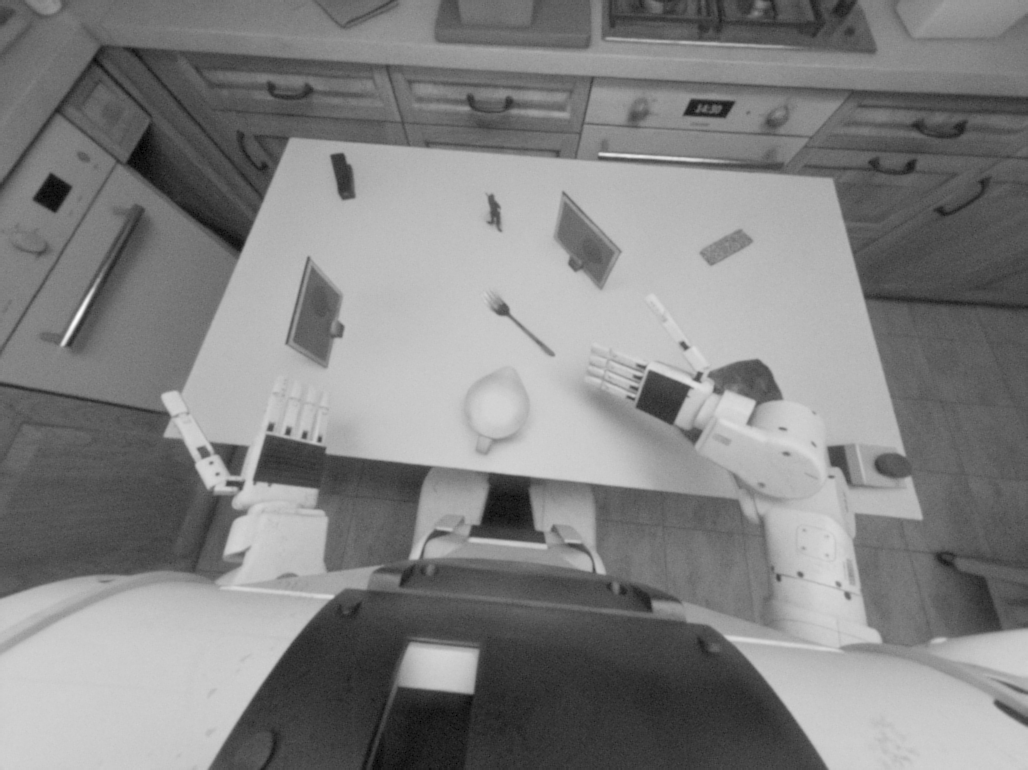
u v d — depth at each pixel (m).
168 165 1.031
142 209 0.838
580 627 0.087
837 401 0.627
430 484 0.921
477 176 0.803
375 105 0.856
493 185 0.794
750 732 0.064
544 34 0.682
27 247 0.674
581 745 0.060
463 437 0.607
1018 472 1.293
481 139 0.916
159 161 1.020
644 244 0.740
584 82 0.765
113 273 0.838
